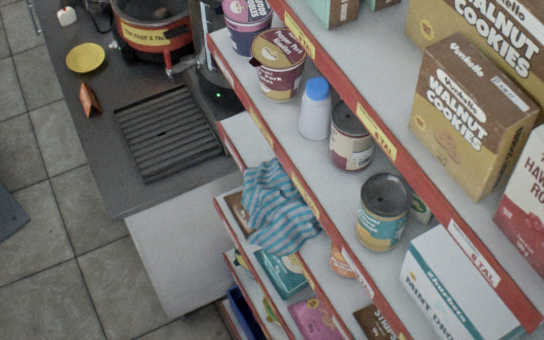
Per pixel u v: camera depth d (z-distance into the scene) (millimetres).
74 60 1890
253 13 1157
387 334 1068
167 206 1619
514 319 729
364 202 875
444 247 806
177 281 1895
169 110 1764
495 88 647
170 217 1657
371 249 924
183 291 1957
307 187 1005
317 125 1055
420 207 941
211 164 1641
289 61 1072
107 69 1876
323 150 1064
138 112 1734
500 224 671
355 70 851
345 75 839
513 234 653
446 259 793
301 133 1085
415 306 861
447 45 692
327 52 874
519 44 679
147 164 1609
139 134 1679
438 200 707
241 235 1554
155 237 1681
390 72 849
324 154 1058
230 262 1823
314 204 990
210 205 1718
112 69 1876
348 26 913
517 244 652
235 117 1460
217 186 1678
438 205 710
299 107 1132
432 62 683
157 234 1676
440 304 788
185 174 1615
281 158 1068
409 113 798
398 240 923
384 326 1080
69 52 1891
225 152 1649
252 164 1366
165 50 1529
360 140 971
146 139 1688
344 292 1152
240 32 1160
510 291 625
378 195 884
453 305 756
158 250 1729
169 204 1618
